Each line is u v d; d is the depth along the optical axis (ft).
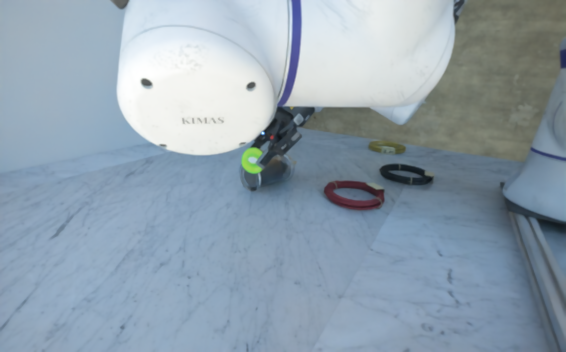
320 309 1.188
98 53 2.864
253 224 1.812
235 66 0.507
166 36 0.479
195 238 1.639
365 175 2.765
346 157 3.321
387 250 1.610
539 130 1.924
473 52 4.467
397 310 1.203
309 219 1.902
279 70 0.649
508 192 2.057
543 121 1.894
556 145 1.782
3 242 1.529
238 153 3.294
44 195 2.076
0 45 2.260
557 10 3.862
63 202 1.986
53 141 2.710
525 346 1.066
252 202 2.108
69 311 1.127
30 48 2.416
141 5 0.543
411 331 1.108
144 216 1.850
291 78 0.678
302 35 0.628
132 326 1.075
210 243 1.598
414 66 0.729
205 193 2.223
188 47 0.473
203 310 1.158
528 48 4.121
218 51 0.488
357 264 1.477
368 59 0.689
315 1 0.627
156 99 0.532
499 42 4.271
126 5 0.610
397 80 0.747
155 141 0.639
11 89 2.374
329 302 1.226
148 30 0.497
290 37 0.623
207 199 2.124
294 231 1.753
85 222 1.752
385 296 1.276
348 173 2.799
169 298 1.211
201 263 1.433
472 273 1.451
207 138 0.659
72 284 1.263
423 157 3.467
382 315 1.175
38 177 2.393
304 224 1.838
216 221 1.828
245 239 1.650
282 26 0.613
